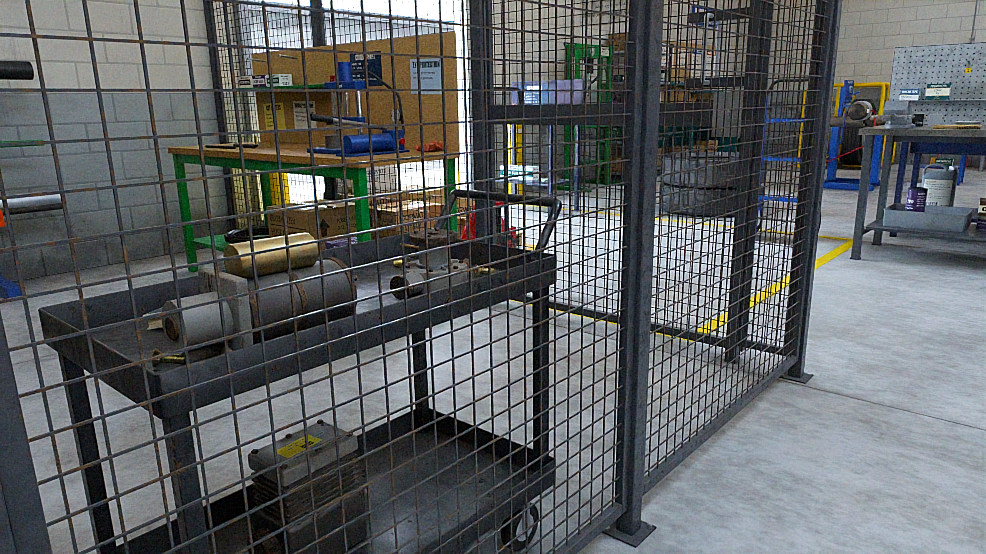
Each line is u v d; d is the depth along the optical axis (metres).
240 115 5.569
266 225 5.131
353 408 2.568
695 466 2.121
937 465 2.102
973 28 10.162
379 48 3.979
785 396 2.605
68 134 4.660
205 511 1.539
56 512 1.939
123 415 2.544
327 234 3.995
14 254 0.667
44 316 1.204
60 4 4.510
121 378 1.002
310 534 1.377
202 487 2.053
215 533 1.543
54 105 4.573
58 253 4.725
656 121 1.541
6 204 0.656
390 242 1.831
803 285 2.639
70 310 1.266
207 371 0.966
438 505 1.210
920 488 1.982
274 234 4.128
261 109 4.940
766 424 2.385
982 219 4.562
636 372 1.664
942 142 4.803
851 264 4.617
